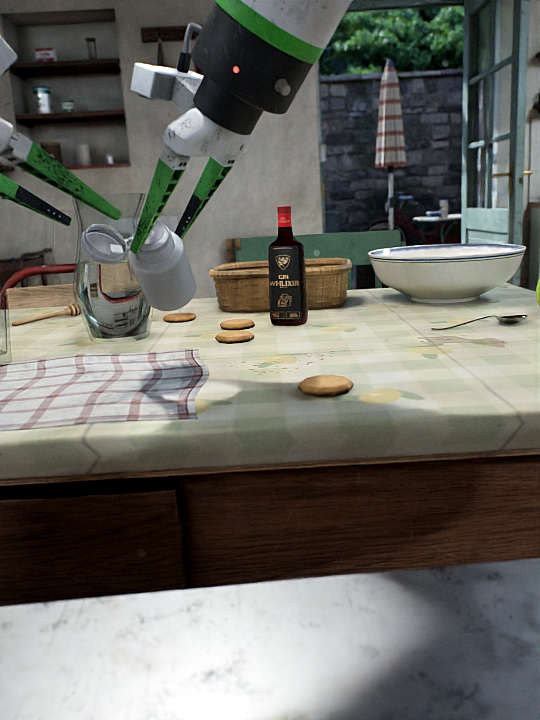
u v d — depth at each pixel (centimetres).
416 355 78.6
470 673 35.3
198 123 60.4
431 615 40.3
